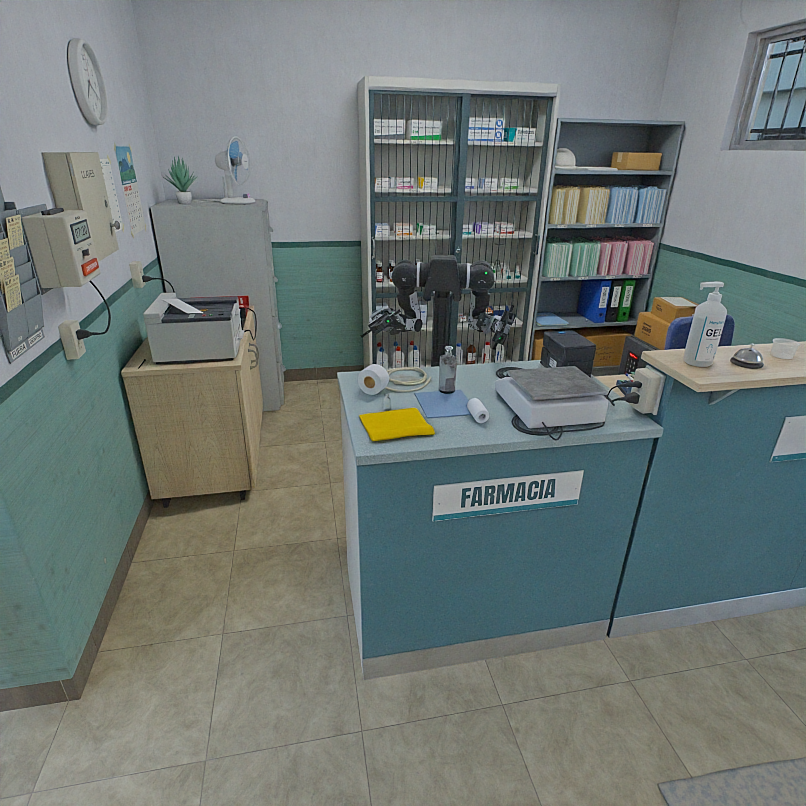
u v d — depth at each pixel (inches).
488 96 126.63
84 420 75.57
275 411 142.90
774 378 57.18
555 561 68.66
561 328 167.27
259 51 124.84
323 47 126.97
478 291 83.86
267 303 130.82
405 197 131.47
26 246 60.47
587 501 65.27
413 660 71.16
